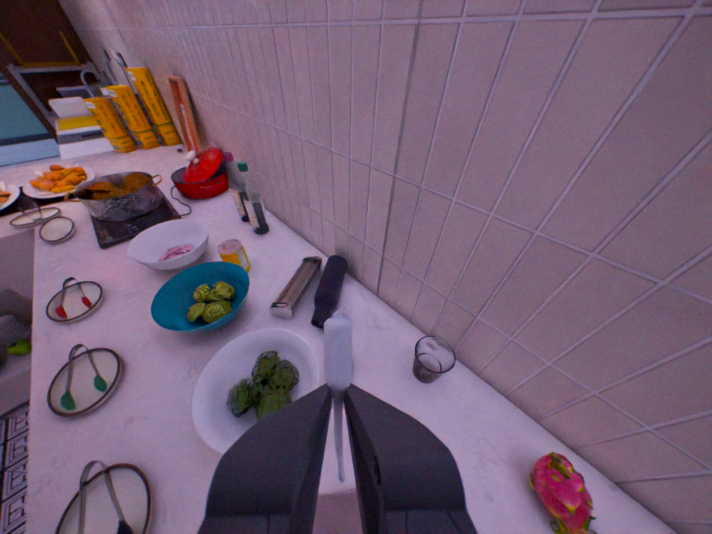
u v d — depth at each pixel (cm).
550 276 35.5
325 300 65.2
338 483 43.6
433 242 48.6
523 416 51.2
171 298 65.9
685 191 23.3
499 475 44.4
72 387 54.7
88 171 133.8
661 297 27.9
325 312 63.2
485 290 44.9
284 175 82.7
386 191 51.5
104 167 144.9
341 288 70.9
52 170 128.8
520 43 26.7
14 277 103.7
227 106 90.6
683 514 37.7
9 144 440.2
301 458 6.2
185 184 110.3
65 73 362.9
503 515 40.8
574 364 39.1
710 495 33.8
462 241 43.6
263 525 5.2
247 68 68.7
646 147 23.7
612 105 24.1
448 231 44.8
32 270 106.2
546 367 43.2
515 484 43.6
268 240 94.5
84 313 67.7
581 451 46.0
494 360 51.4
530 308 40.1
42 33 334.3
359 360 59.9
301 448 6.3
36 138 456.1
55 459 46.1
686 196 23.4
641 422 36.0
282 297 72.6
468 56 30.6
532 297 39.0
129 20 131.1
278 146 76.4
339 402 12.2
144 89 150.1
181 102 123.2
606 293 31.6
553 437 48.6
